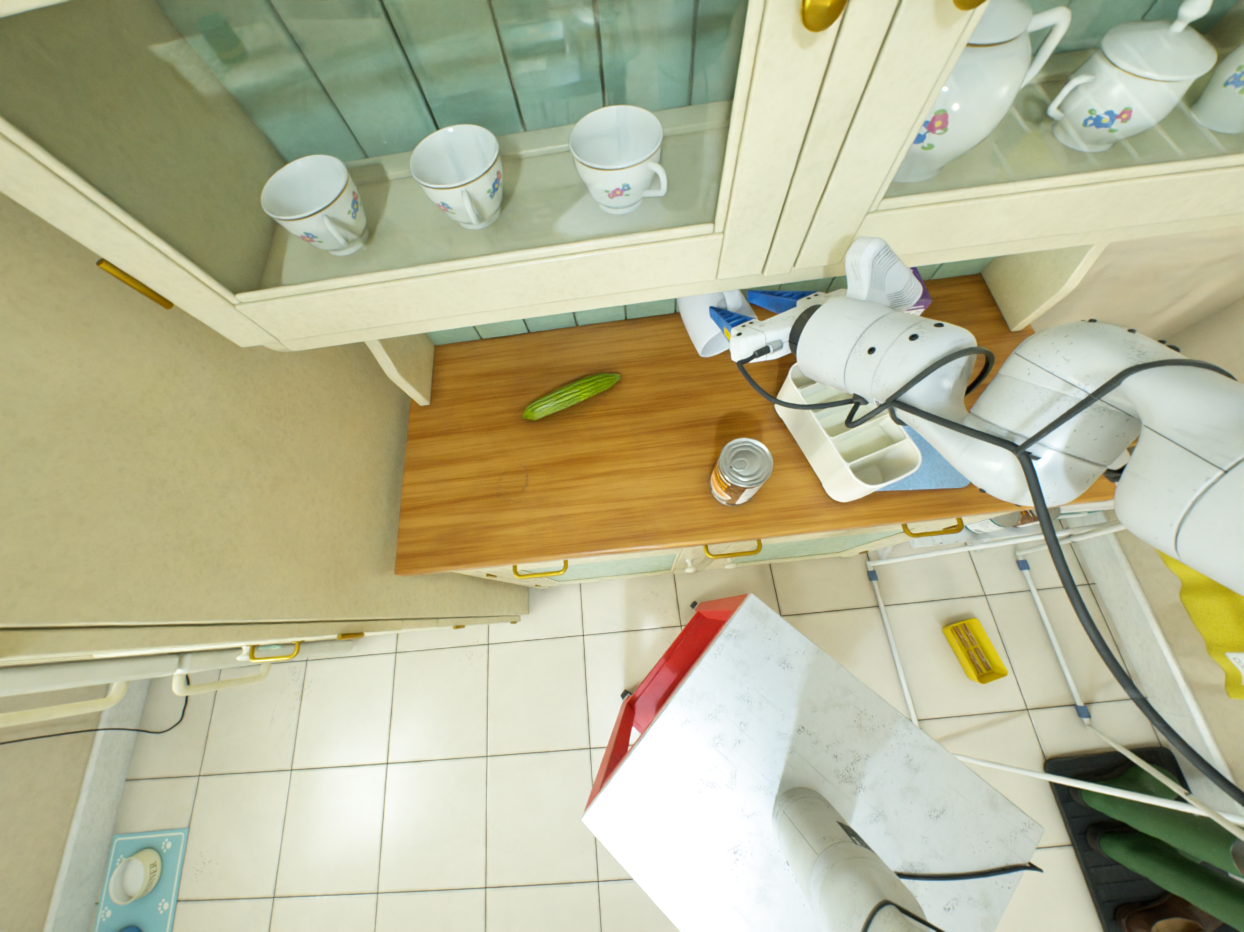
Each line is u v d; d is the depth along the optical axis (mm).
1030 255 664
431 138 388
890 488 640
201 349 433
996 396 231
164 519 382
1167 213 361
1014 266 694
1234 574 143
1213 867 1083
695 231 342
